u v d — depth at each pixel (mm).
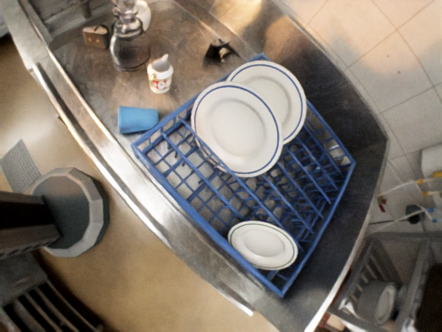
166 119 398
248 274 457
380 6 300
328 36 472
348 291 656
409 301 388
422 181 395
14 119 1056
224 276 440
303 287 363
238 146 440
